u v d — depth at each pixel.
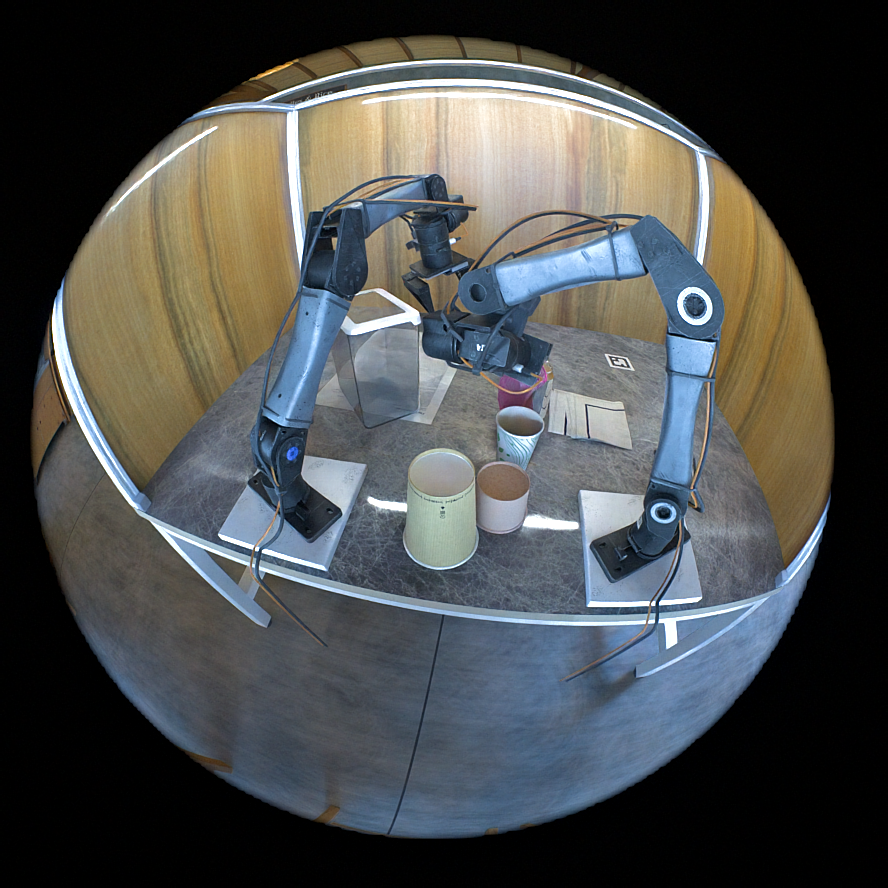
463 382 0.831
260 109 0.534
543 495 0.570
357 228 0.400
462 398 0.781
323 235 0.421
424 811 0.519
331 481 0.578
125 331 0.464
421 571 0.471
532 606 0.424
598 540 0.467
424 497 0.394
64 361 0.293
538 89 0.548
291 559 0.469
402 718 0.806
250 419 0.738
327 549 0.478
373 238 1.017
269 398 0.459
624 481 0.586
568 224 0.872
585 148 0.683
